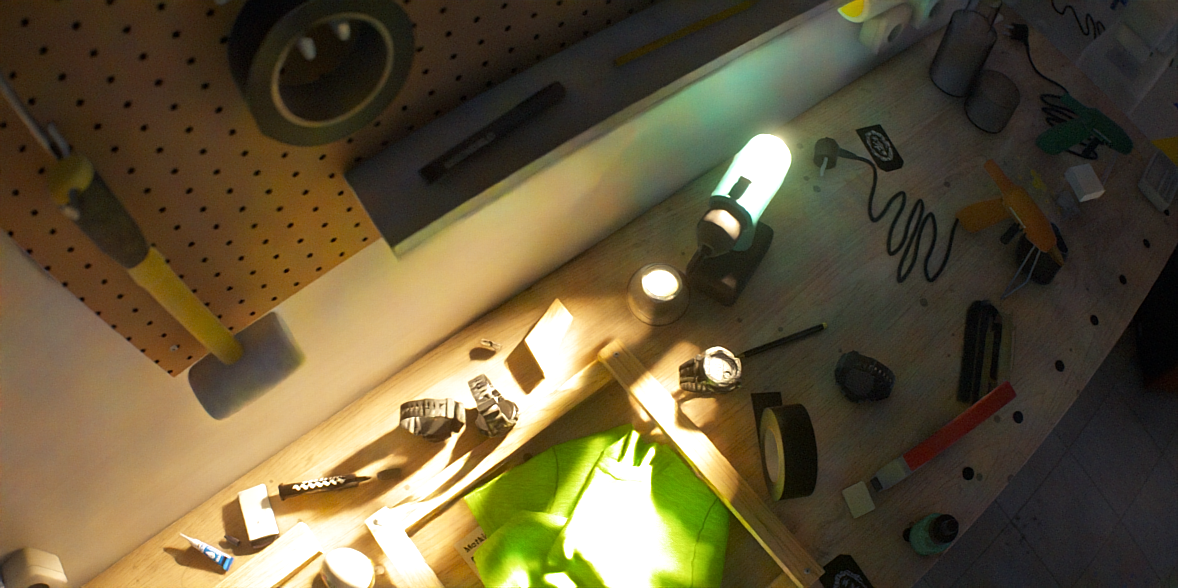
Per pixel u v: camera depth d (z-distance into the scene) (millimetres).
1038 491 1681
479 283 912
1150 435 1715
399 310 842
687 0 667
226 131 471
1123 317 939
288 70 469
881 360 930
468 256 850
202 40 402
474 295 927
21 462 567
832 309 965
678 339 954
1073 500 1657
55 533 685
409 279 808
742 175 797
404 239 539
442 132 601
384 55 449
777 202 1043
